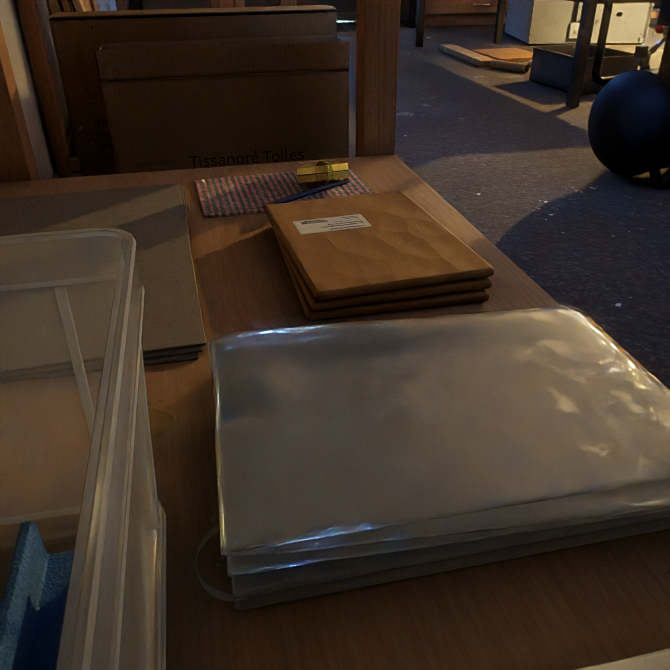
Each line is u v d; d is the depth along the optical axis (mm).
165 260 770
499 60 3411
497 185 1781
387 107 1140
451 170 1904
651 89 1579
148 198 961
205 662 346
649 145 1611
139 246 807
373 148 1173
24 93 1505
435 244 742
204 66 1179
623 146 1656
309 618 368
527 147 2111
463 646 352
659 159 1631
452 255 716
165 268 750
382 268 689
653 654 331
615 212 1594
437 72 3374
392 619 367
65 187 1038
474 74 3311
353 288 652
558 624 363
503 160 1987
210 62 1178
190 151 1252
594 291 1233
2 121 1021
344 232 776
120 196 970
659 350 1052
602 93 1693
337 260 707
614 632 358
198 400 546
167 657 348
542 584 386
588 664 343
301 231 780
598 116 1702
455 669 341
